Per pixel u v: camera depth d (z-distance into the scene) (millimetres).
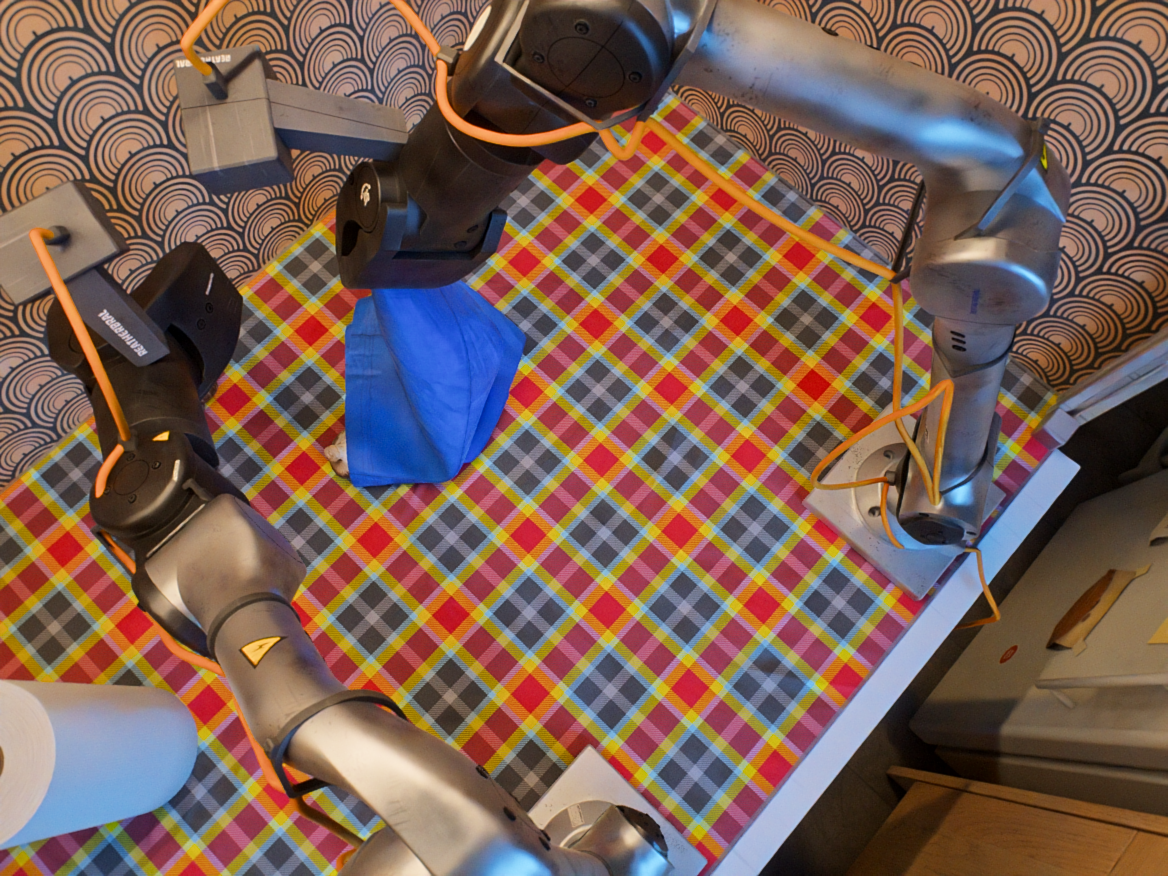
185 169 759
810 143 904
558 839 746
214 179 466
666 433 890
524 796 789
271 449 879
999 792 1143
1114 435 1734
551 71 383
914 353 920
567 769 781
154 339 567
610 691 817
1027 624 1402
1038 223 420
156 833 775
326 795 787
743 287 939
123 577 840
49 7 573
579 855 543
